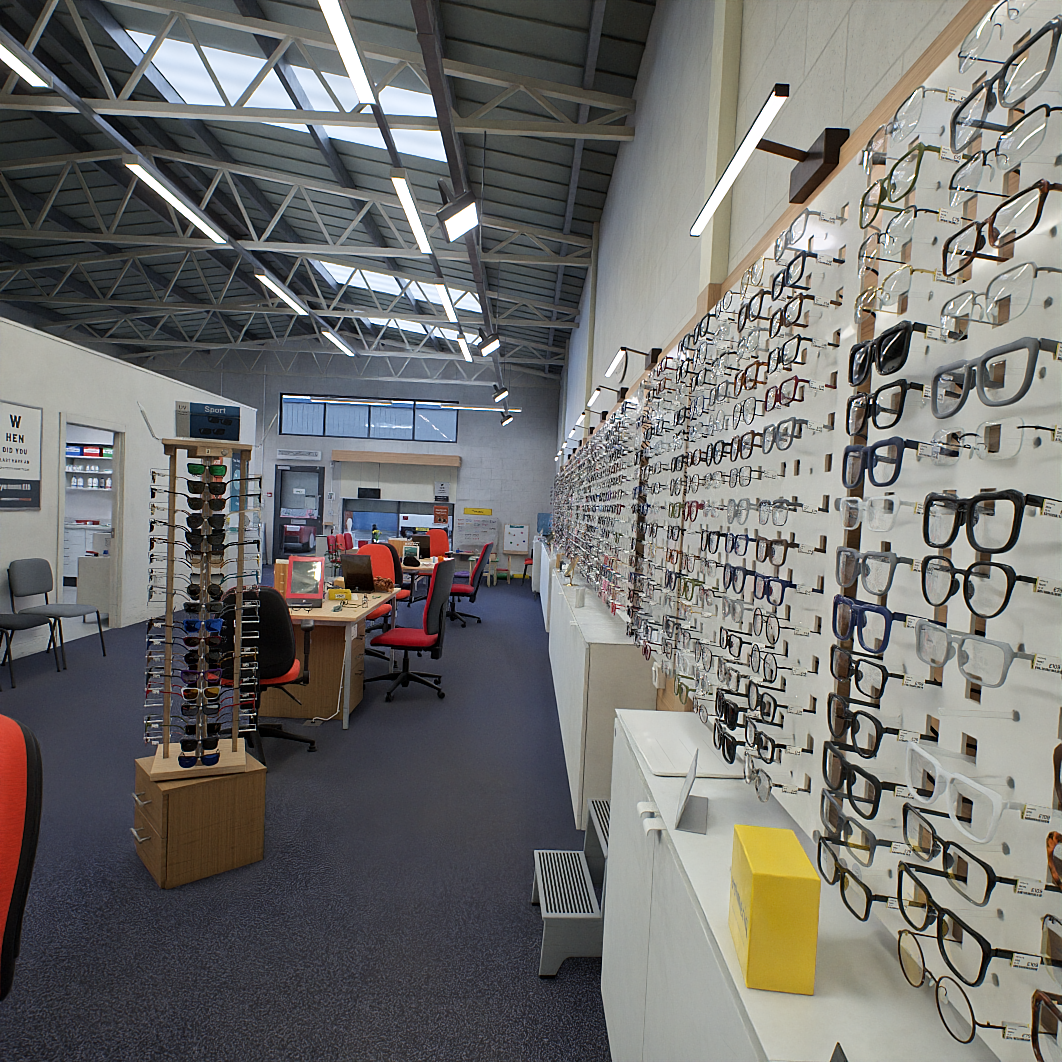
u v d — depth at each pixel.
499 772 3.858
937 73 0.798
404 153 6.238
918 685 0.742
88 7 4.750
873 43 1.255
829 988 0.799
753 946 0.789
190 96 5.960
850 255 0.999
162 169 7.384
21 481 5.813
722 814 1.252
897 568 0.835
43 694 4.896
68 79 5.868
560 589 4.910
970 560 0.699
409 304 10.788
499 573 14.031
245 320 13.122
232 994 2.053
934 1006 0.777
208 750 2.854
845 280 1.012
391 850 2.942
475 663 6.476
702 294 2.215
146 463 7.719
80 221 8.564
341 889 2.631
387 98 5.355
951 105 0.768
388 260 8.871
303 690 4.623
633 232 4.339
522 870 2.830
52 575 6.046
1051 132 0.615
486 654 6.888
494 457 14.762
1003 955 0.562
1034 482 0.615
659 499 2.322
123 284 10.739
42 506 6.093
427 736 4.395
